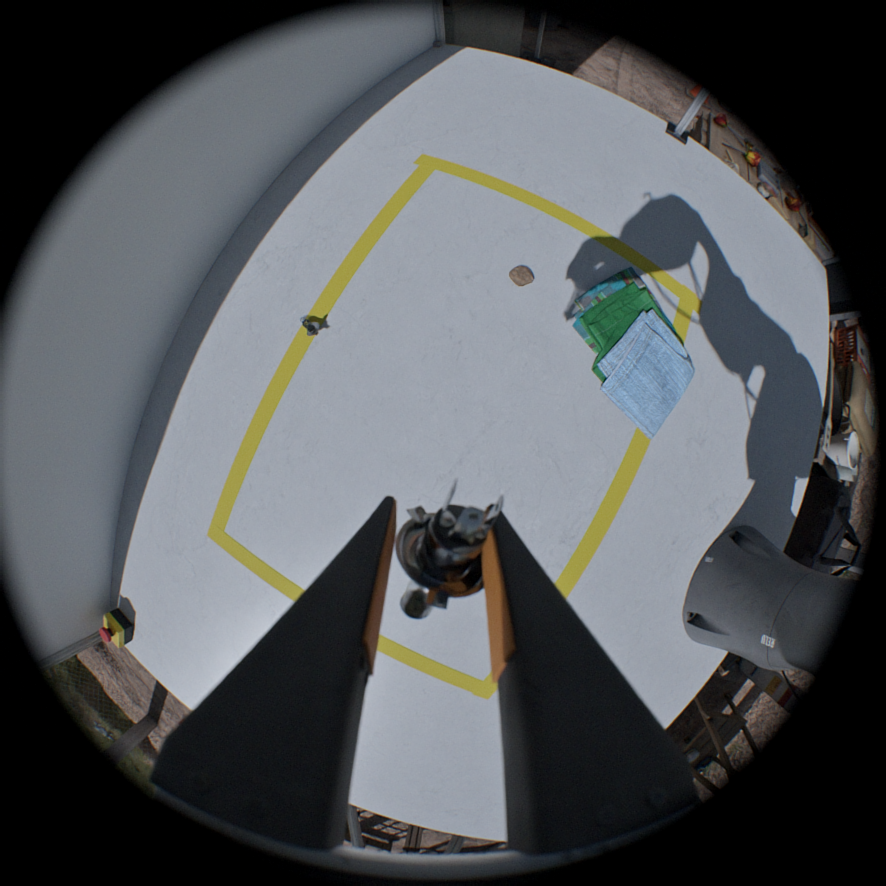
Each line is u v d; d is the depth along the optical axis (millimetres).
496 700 439
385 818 1321
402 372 447
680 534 415
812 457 381
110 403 395
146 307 384
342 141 454
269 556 465
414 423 446
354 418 452
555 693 57
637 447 421
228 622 475
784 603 226
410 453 446
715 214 395
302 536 460
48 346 231
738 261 394
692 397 412
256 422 464
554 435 431
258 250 465
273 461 462
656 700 414
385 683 453
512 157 430
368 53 349
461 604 442
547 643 70
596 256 422
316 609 76
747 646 264
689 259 407
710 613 351
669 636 414
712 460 409
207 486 473
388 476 449
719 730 857
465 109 434
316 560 458
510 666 70
